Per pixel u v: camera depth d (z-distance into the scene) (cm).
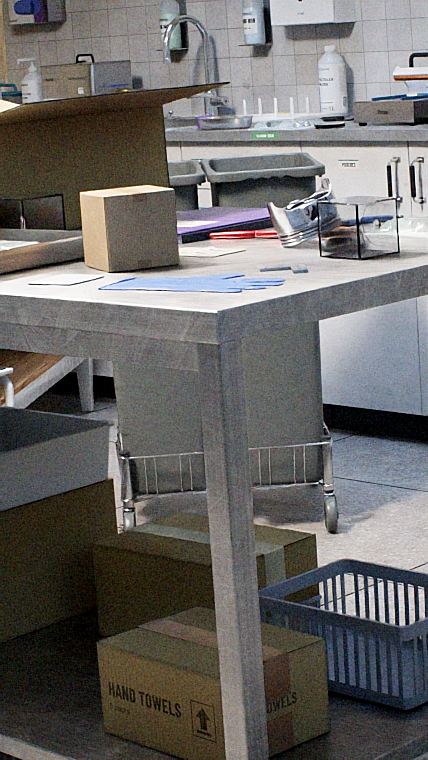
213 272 249.6
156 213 257.1
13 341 250.7
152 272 253.8
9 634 313.1
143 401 450.7
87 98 292.5
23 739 268.3
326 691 262.4
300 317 226.9
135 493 456.4
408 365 534.7
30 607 316.2
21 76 719.6
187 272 251.4
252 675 231.5
